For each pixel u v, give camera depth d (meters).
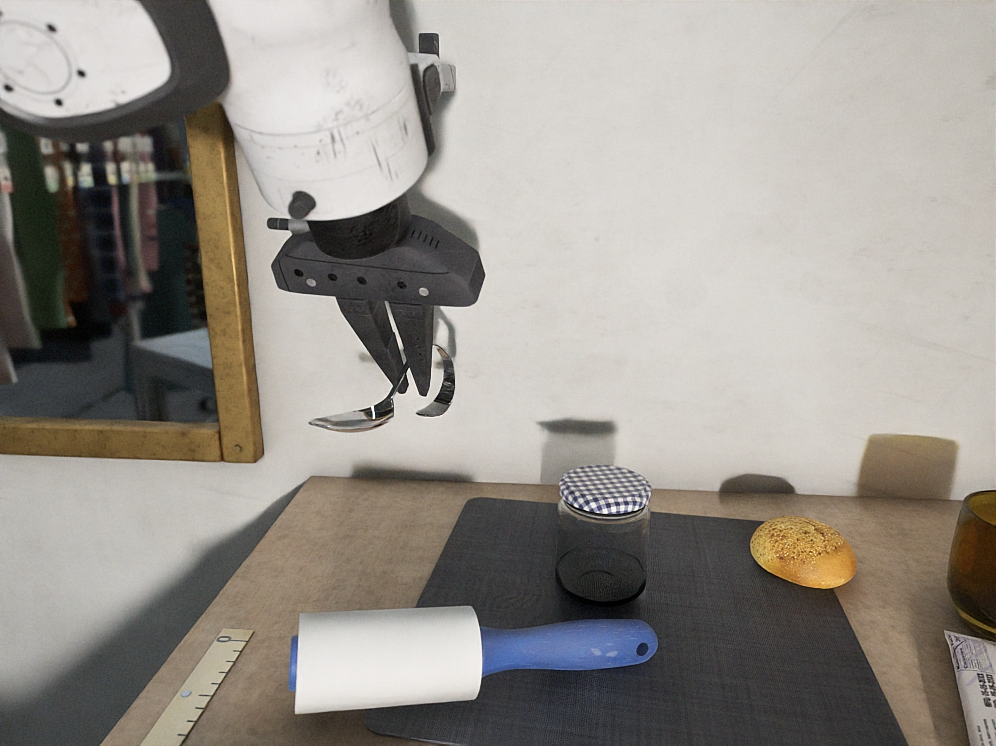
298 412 0.701
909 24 0.566
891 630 0.484
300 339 0.680
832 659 0.452
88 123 0.268
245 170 0.639
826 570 0.517
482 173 0.624
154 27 0.250
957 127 0.585
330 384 0.690
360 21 0.281
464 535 0.600
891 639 0.475
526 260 0.642
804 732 0.394
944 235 0.609
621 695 0.420
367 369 0.683
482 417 0.688
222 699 0.418
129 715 0.406
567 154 0.614
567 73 0.596
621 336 0.655
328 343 0.679
